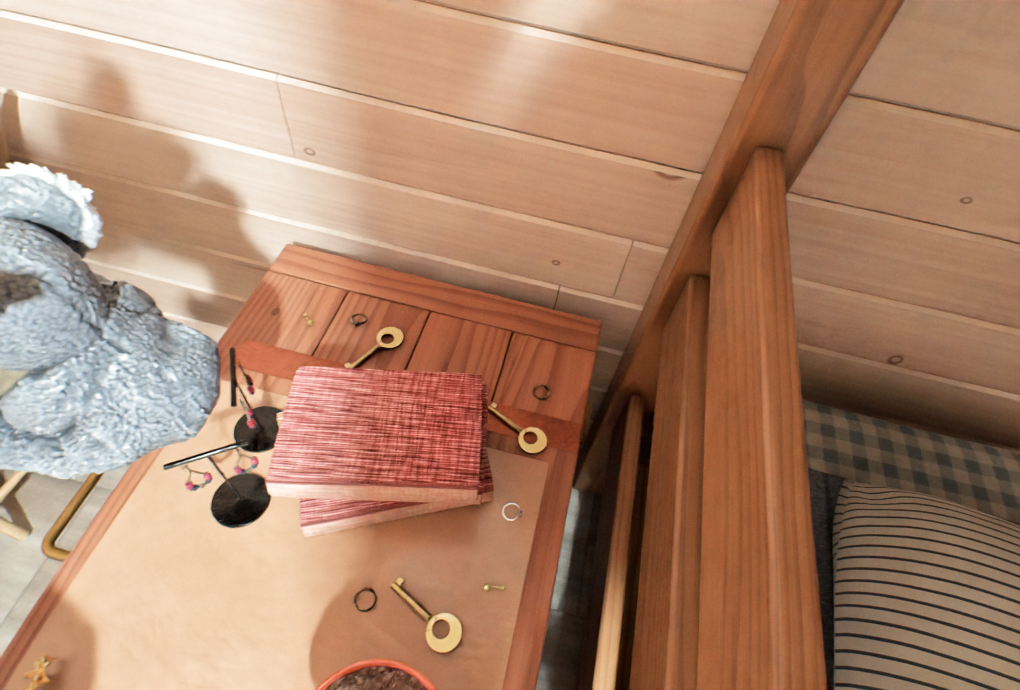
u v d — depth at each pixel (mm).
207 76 714
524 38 590
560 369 765
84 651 527
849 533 606
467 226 808
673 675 415
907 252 684
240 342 738
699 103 601
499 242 817
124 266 1085
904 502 612
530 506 649
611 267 806
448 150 716
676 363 617
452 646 554
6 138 885
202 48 686
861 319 779
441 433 585
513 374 752
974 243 656
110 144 844
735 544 349
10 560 1009
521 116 657
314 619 561
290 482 541
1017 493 726
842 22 438
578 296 867
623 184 697
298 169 798
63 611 543
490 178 734
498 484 660
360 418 586
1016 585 531
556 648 1016
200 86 728
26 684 507
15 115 842
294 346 743
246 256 977
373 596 578
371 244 882
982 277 688
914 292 726
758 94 493
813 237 696
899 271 707
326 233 886
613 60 587
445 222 811
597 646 667
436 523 627
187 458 522
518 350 776
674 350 642
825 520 670
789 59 465
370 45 634
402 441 575
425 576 594
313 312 778
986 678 489
